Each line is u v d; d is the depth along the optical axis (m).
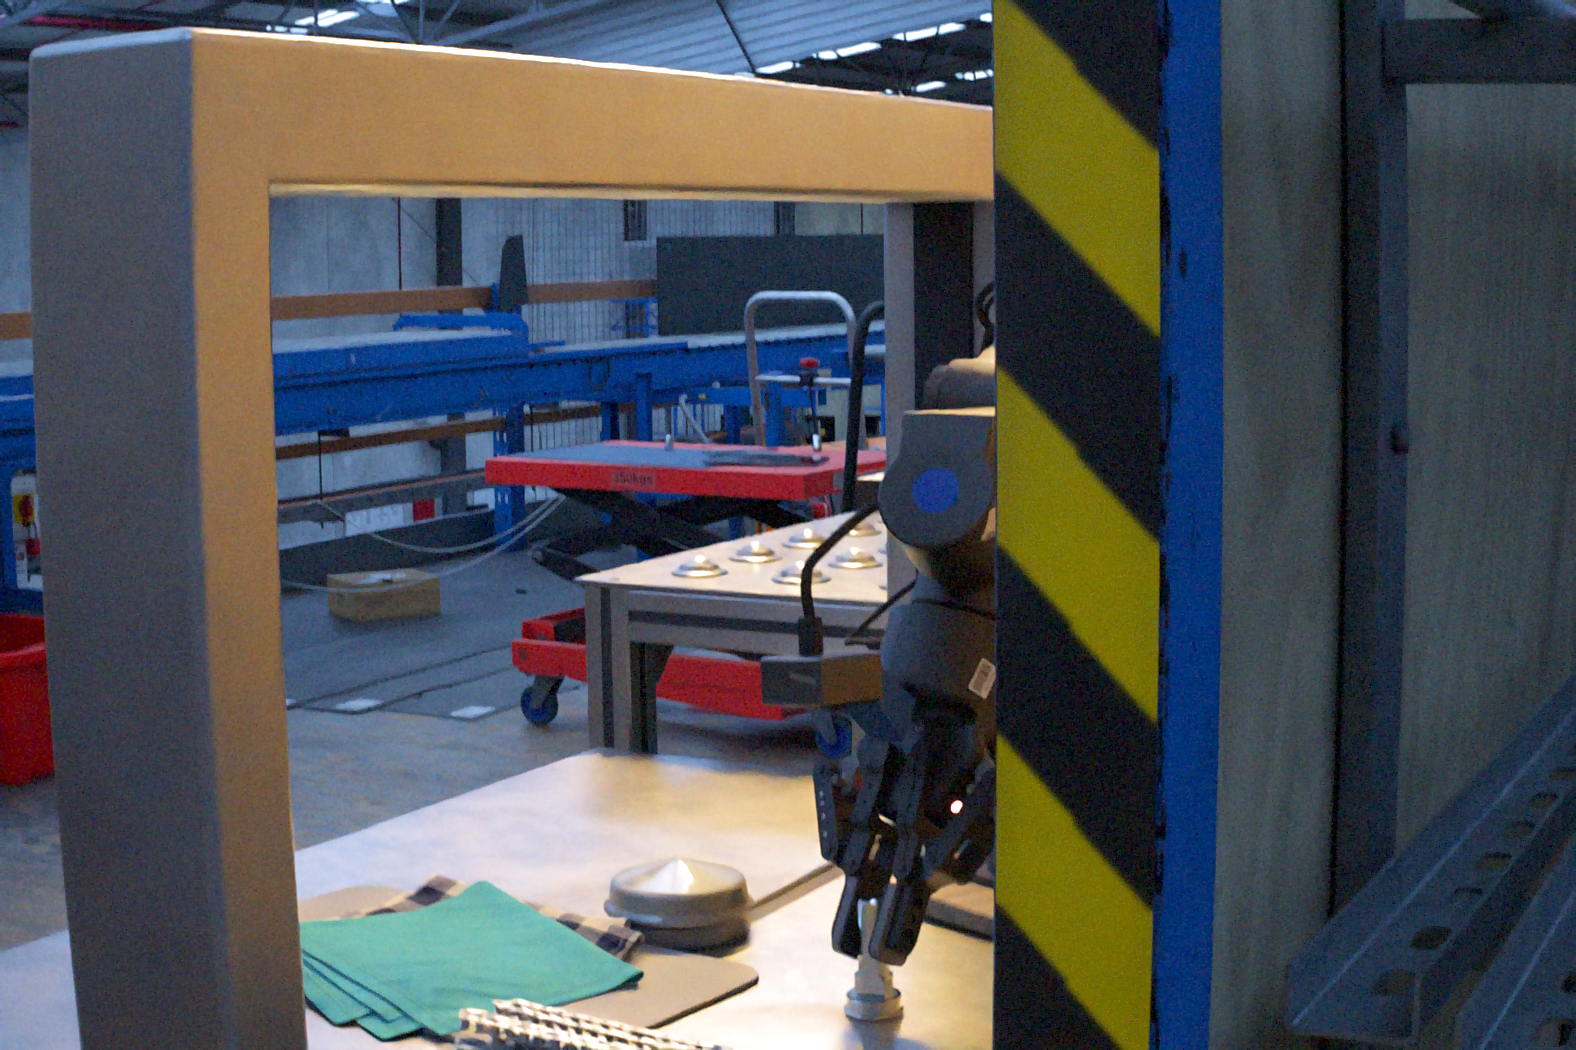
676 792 1.594
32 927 3.739
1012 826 0.627
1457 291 0.917
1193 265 0.609
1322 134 0.725
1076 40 0.595
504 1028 0.941
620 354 7.976
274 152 0.853
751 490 5.026
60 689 0.869
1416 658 0.874
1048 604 0.615
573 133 1.031
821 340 9.266
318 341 6.922
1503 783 0.916
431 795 4.741
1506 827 0.861
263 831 0.863
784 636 1.693
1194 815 0.630
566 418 8.842
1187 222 0.603
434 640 6.583
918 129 1.349
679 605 1.733
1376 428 0.748
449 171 0.951
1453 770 0.952
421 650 6.417
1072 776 0.617
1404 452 0.765
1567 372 1.178
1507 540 1.037
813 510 7.862
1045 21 0.598
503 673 6.092
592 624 1.772
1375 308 0.744
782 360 9.007
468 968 1.149
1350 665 0.761
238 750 0.849
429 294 8.127
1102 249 0.598
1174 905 0.619
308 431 6.483
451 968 1.147
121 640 0.849
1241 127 0.647
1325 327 0.733
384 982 1.133
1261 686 0.685
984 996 1.147
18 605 5.378
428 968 1.146
